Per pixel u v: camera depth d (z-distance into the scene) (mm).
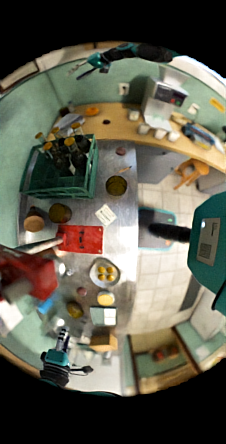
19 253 106
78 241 405
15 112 131
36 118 293
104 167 431
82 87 298
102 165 431
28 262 89
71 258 416
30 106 189
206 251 268
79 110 484
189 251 375
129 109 398
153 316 1236
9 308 168
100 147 435
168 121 479
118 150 416
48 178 379
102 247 405
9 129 166
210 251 248
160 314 1237
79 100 432
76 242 405
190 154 479
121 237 420
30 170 408
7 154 226
